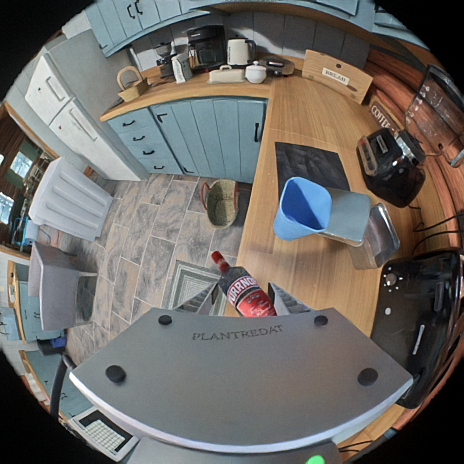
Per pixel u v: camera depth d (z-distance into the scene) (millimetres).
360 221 181
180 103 577
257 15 243
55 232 1406
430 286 68
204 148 909
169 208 1316
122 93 482
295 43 399
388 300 153
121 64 456
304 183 173
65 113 359
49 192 570
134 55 480
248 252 244
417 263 111
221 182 1194
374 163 218
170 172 1273
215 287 152
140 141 883
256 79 432
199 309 96
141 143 906
